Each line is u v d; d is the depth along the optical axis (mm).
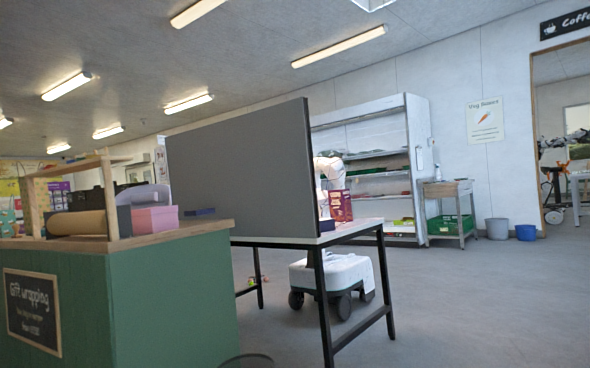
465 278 3413
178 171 2414
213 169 2173
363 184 5921
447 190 4637
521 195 4985
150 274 1415
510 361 1989
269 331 2576
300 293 2898
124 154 11700
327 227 1907
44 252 1634
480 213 5291
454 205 5489
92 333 1390
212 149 2162
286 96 7330
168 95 6764
